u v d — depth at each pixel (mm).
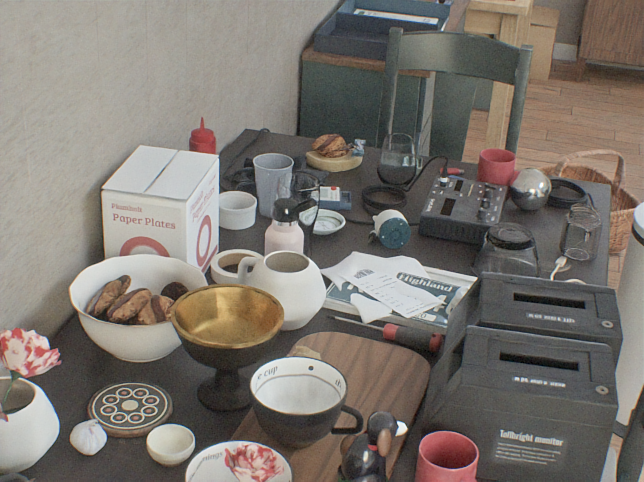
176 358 1693
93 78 1752
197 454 1351
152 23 1956
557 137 4691
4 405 1495
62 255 1753
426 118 3134
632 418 1971
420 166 2415
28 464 1409
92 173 1813
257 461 1315
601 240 2146
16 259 1598
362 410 1575
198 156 1908
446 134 2758
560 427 1400
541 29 5266
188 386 1628
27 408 1391
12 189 1549
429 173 2397
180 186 1791
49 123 1627
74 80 1685
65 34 1627
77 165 1750
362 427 1455
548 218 2223
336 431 1475
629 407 2785
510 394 1389
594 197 2331
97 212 1862
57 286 1754
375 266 1952
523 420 1405
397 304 1837
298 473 1441
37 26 1537
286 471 1351
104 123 1826
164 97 2081
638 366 2722
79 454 1471
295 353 1629
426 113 3114
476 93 4928
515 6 3799
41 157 1621
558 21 5649
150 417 1536
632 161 4494
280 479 1364
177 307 1563
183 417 1559
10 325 1615
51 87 1613
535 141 4634
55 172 1676
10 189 1543
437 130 2761
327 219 2142
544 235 2152
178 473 1448
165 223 1776
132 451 1484
